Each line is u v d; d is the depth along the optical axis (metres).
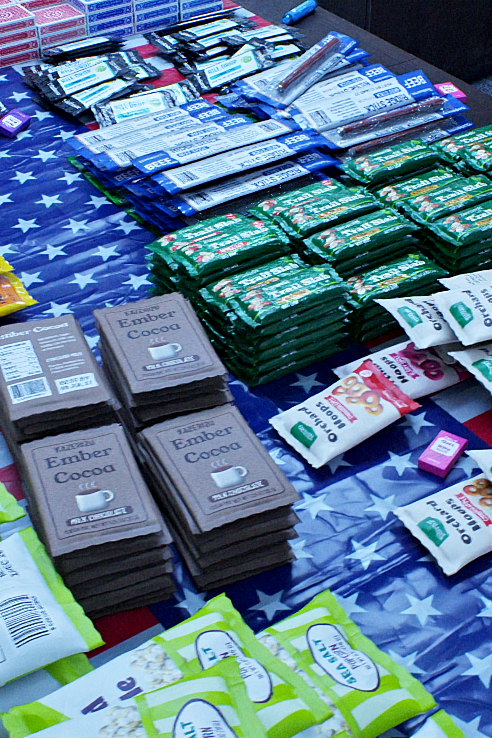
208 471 1.124
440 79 2.011
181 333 1.250
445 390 1.360
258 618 1.100
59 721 0.902
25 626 0.967
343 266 1.423
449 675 1.050
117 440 1.146
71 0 2.114
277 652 1.012
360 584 1.132
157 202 1.581
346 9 3.749
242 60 1.986
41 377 1.192
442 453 1.258
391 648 1.073
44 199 1.699
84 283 1.531
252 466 1.129
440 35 3.880
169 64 2.059
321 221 1.462
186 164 1.619
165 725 0.829
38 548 1.062
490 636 1.083
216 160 1.598
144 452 1.176
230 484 1.110
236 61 1.988
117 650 1.072
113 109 1.878
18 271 1.554
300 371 1.388
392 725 0.975
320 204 1.493
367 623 1.096
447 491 1.200
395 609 1.108
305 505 1.216
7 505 1.106
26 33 2.036
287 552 1.147
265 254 1.434
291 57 2.052
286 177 1.596
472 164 1.591
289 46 2.063
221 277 1.408
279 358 1.356
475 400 1.346
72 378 1.191
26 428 1.163
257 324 1.308
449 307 1.321
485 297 1.317
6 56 2.037
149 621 1.098
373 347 1.424
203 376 1.202
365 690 0.985
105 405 1.177
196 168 1.579
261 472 1.123
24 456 1.132
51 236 1.621
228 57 2.050
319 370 1.390
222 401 1.228
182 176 1.560
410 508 1.182
